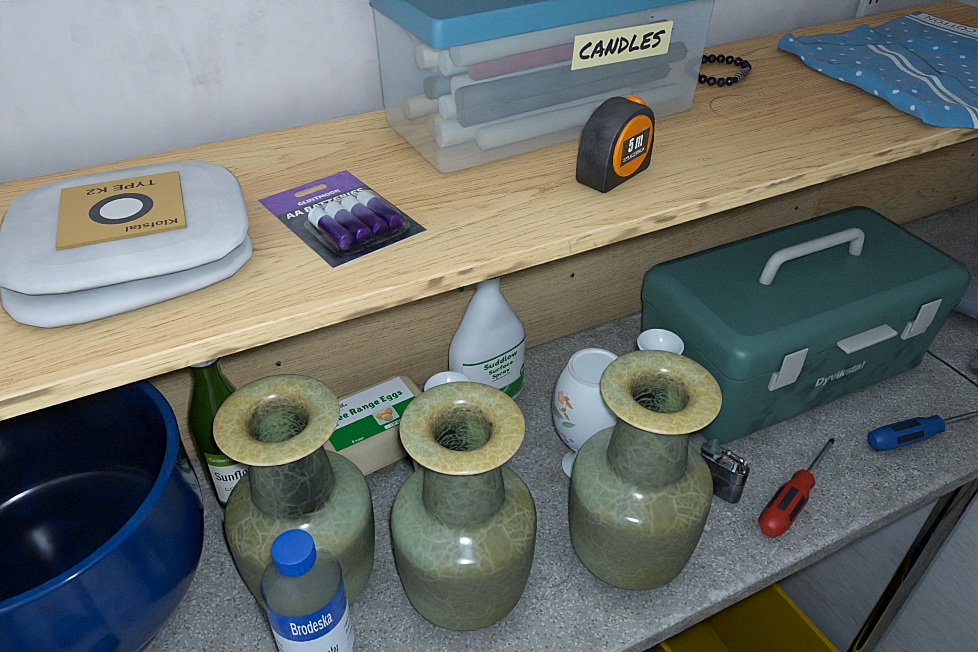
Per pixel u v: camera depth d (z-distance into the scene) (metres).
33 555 0.756
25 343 0.502
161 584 0.657
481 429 0.692
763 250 1.002
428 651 0.757
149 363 0.496
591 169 0.647
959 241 1.331
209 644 0.761
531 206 0.639
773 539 0.859
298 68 0.739
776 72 0.869
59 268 0.509
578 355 0.850
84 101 0.671
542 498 0.901
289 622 0.597
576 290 1.082
